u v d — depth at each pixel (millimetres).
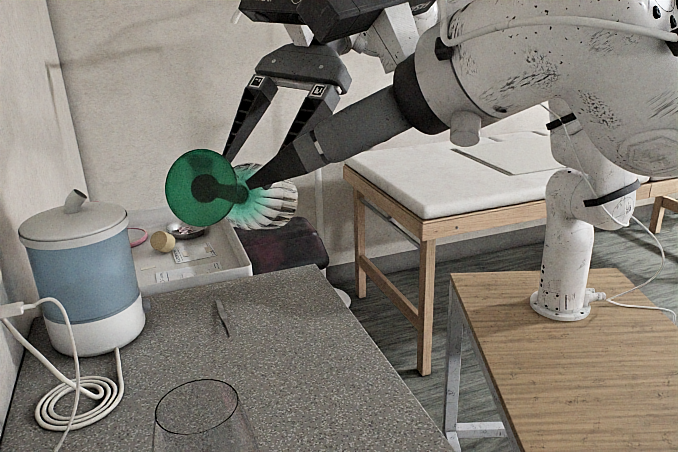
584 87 303
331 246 2544
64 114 1795
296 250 1740
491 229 2844
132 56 1975
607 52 280
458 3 833
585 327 1152
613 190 1001
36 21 1542
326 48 676
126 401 732
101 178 2085
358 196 2301
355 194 2313
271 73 705
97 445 661
